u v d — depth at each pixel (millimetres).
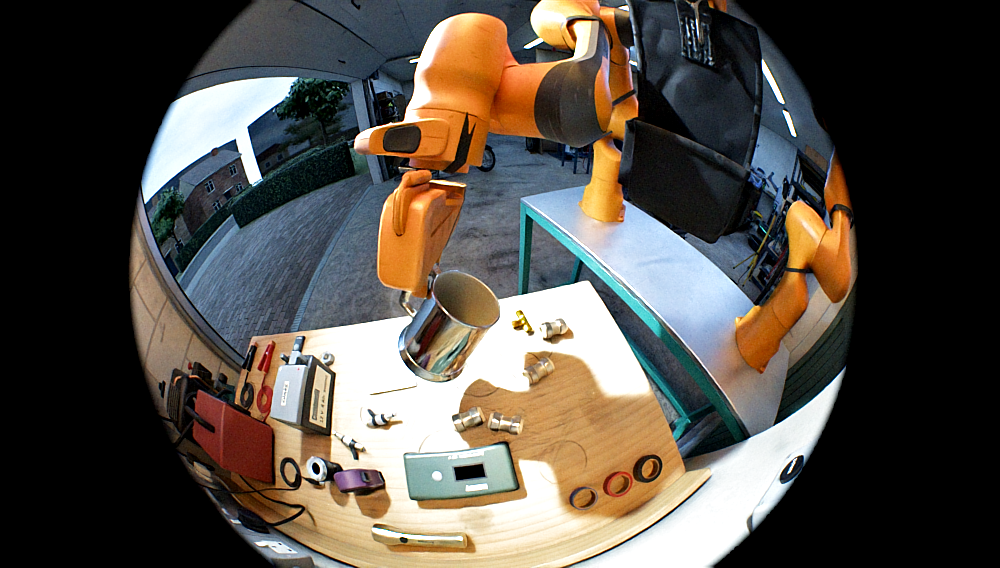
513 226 2242
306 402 255
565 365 395
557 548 131
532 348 429
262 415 258
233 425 128
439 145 162
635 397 324
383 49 1724
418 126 146
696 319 380
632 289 470
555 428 309
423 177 156
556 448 282
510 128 222
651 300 439
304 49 629
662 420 275
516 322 459
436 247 206
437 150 164
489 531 177
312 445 251
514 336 452
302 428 235
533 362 406
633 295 471
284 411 214
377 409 336
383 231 145
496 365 407
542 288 1614
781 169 1368
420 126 147
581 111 154
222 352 411
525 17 1472
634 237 622
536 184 3079
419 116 154
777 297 188
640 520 119
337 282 1778
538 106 169
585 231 649
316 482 185
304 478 183
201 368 212
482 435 309
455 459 254
